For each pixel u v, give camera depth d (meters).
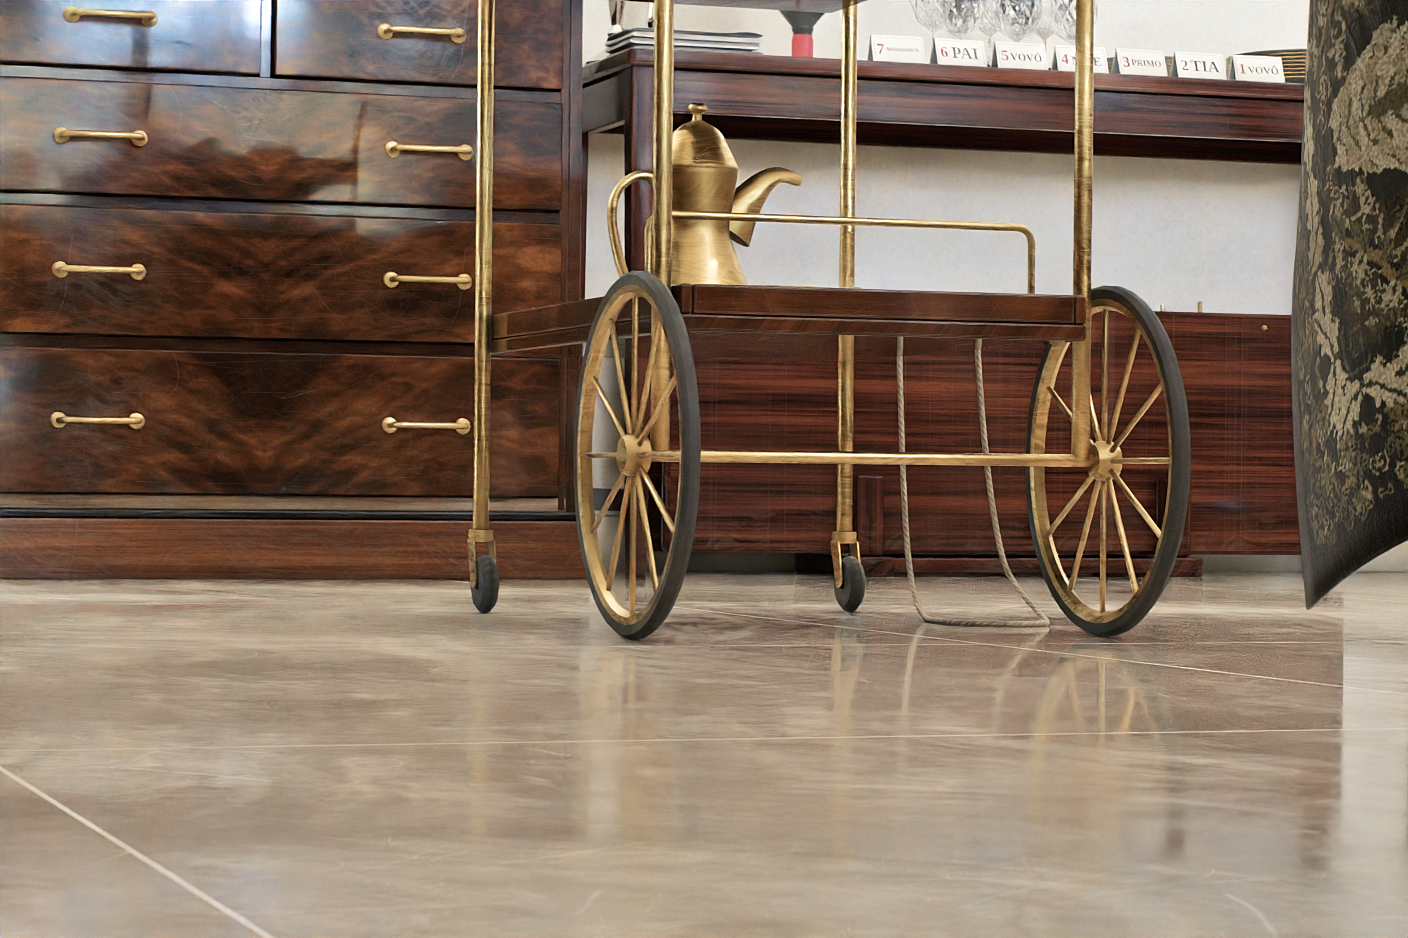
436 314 4.979
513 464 5.017
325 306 4.925
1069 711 2.187
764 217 3.260
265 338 4.905
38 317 4.791
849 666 2.700
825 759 1.785
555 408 5.038
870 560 5.323
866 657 2.844
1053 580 3.377
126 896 1.172
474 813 1.476
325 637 3.105
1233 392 5.614
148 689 2.317
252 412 4.890
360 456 4.942
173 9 4.853
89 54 4.814
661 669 2.629
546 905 1.158
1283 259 5.970
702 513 5.312
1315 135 1.514
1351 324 1.475
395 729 1.968
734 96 5.196
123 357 4.830
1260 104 5.490
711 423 5.317
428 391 4.975
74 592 4.245
